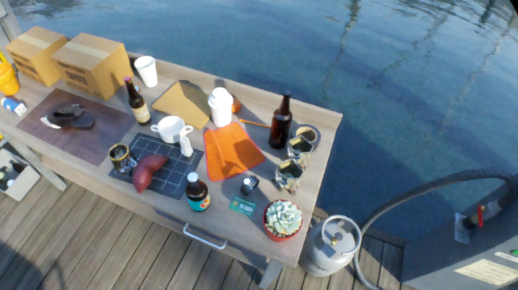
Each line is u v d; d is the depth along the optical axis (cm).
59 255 157.6
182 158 100.4
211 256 161.5
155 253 161.4
